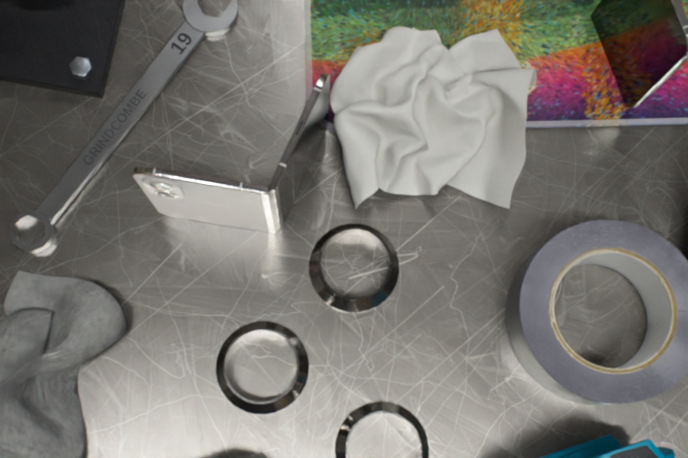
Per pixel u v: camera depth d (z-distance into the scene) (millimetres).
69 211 692
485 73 686
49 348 666
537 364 638
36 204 692
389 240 694
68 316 660
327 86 608
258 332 671
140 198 695
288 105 712
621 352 683
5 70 699
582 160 710
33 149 700
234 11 717
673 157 712
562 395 663
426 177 690
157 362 673
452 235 696
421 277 689
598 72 721
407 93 673
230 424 666
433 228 697
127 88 711
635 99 695
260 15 725
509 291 685
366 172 675
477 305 687
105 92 710
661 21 624
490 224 699
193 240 690
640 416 675
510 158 686
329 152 706
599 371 632
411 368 677
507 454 667
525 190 704
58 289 677
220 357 669
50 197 685
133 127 705
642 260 647
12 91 708
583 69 721
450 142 700
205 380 671
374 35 722
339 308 680
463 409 672
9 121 704
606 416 674
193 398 668
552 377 630
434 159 696
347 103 696
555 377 630
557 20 728
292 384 651
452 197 702
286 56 719
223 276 686
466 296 688
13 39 703
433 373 676
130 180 698
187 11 716
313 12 724
